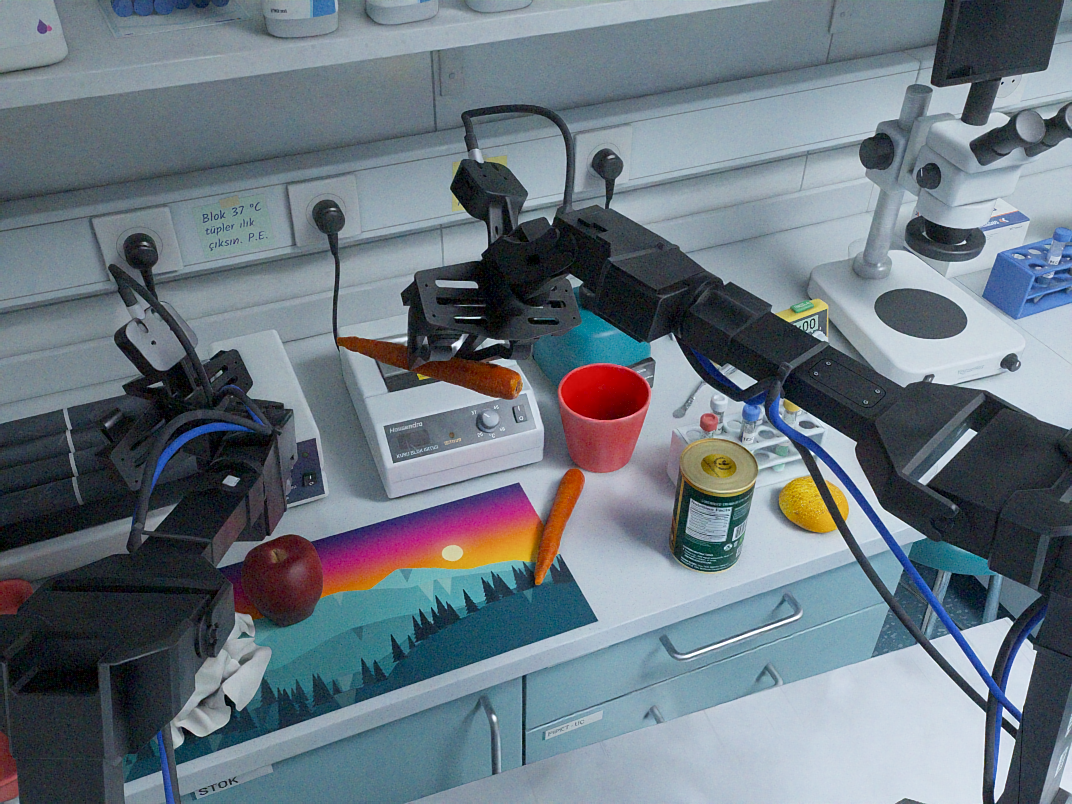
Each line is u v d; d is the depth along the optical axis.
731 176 1.545
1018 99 1.601
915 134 1.278
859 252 1.464
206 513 0.659
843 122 1.502
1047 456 0.545
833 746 0.894
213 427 0.710
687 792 0.860
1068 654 0.553
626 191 1.486
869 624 1.289
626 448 1.176
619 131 1.347
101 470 1.067
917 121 1.270
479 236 1.432
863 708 0.924
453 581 1.071
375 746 1.027
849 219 1.665
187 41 0.900
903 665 0.960
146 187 1.181
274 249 1.265
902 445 0.554
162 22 0.932
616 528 1.133
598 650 1.082
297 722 0.941
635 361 1.267
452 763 1.104
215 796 0.973
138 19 0.937
